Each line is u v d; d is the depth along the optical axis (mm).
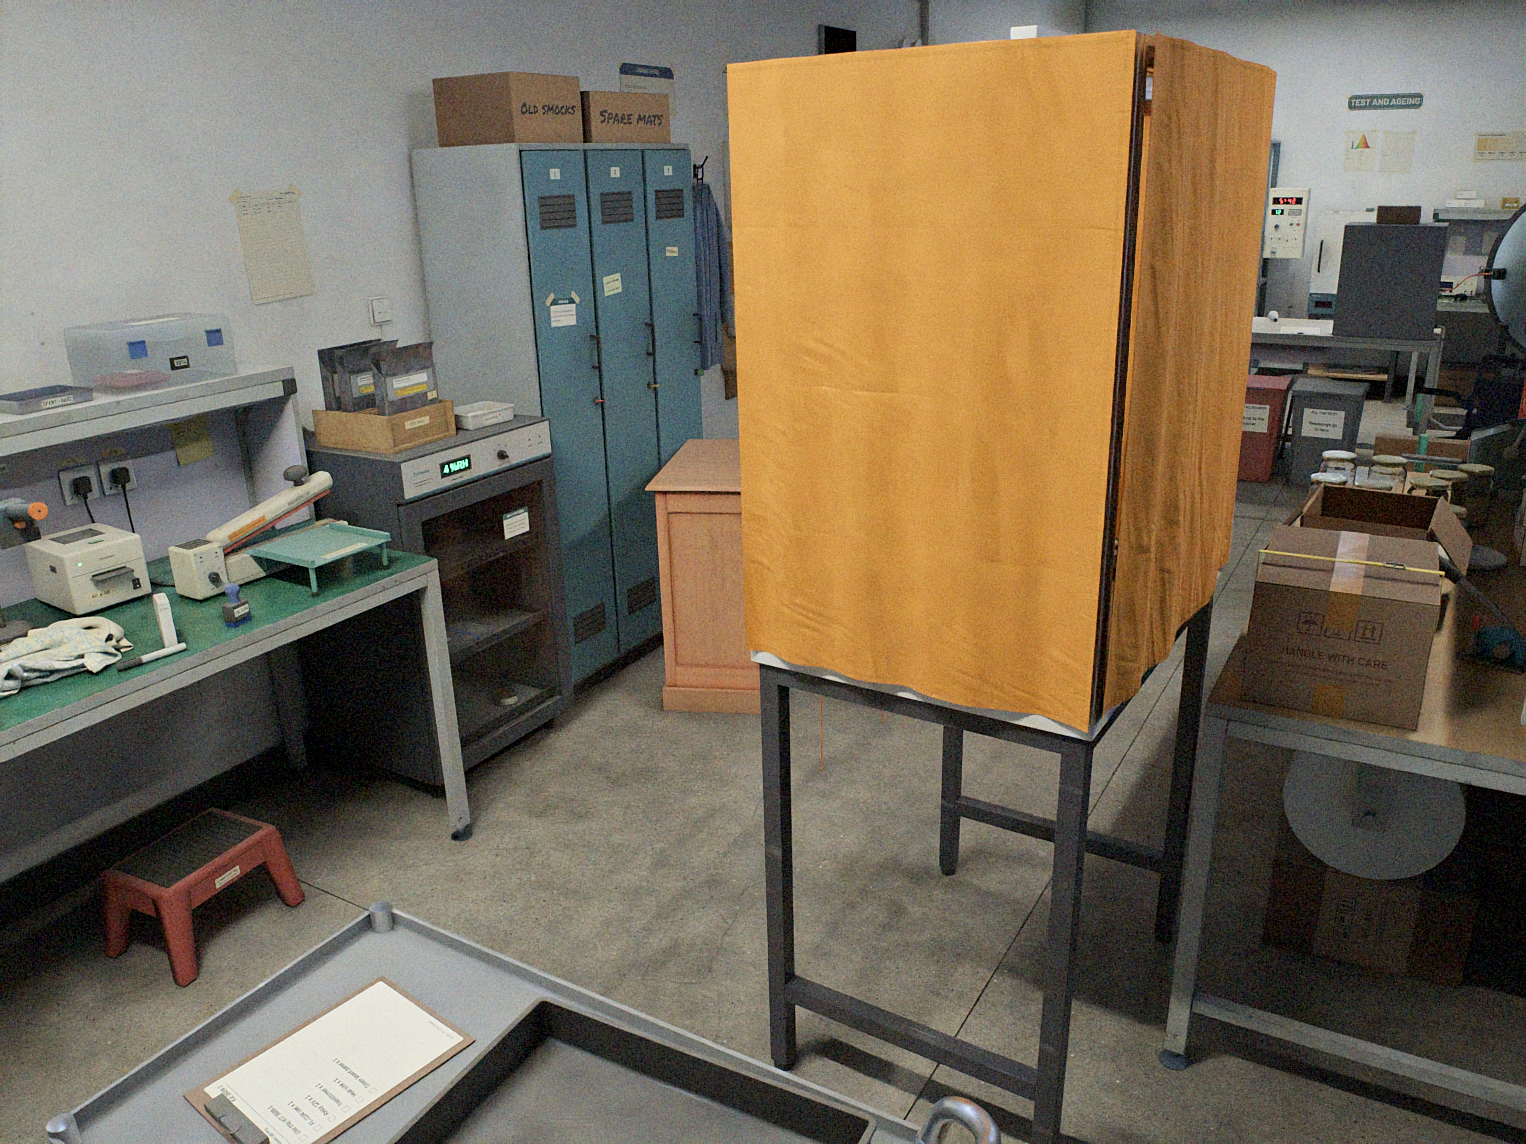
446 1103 1056
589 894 2869
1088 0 8999
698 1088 1102
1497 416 4992
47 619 2553
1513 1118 2077
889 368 1672
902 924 2717
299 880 2961
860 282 1649
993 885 2853
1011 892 2822
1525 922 2620
